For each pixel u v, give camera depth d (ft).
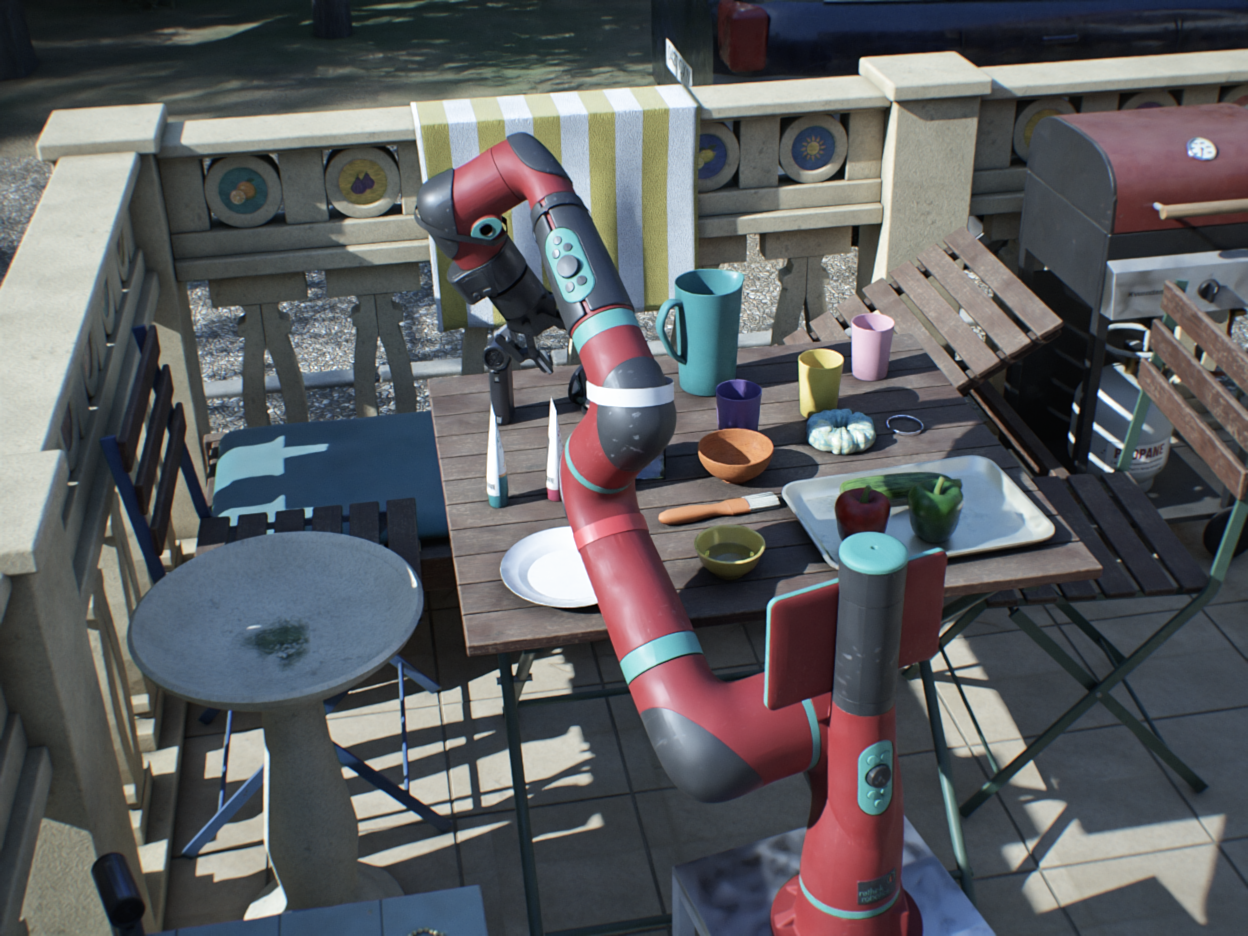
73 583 6.625
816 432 8.106
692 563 7.202
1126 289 10.141
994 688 10.214
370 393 11.781
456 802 9.315
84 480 7.917
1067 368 12.094
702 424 8.412
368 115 10.923
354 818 8.014
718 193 11.458
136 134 10.272
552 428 7.502
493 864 8.856
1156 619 10.872
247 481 10.425
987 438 8.229
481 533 7.462
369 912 6.210
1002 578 7.059
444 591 11.305
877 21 18.152
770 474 7.923
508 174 6.705
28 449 6.661
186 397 11.246
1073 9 18.530
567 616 6.842
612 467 6.426
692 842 8.990
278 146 10.568
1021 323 11.744
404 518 9.268
